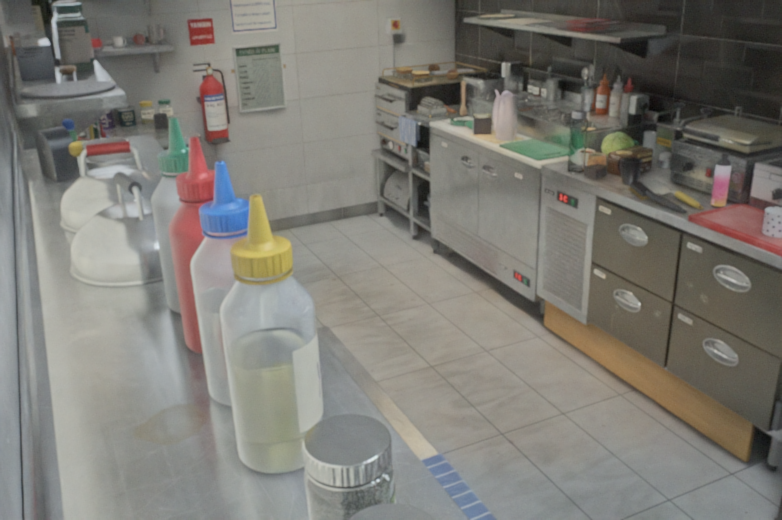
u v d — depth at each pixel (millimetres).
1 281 667
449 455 2921
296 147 5171
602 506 2631
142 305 840
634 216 3033
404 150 4978
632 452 2901
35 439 565
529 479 2775
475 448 2956
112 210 935
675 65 3615
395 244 5003
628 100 3657
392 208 5656
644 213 2970
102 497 544
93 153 1084
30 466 516
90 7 4345
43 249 1011
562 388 3331
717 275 2678
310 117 5142
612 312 3274
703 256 2743
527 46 4650
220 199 598
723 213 2780
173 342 758
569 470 2815
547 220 3610
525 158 3647
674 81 3640
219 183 595
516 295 4222
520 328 3861
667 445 2934
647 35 3576
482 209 4111
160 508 531
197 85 4749
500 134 3977
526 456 2900
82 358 733
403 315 4039
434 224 4681
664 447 2923
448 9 5313
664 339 3012
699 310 2811
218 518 520
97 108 1699
